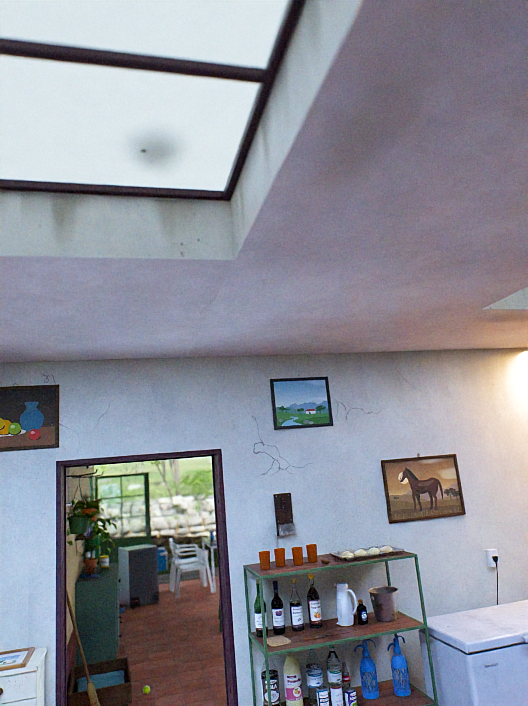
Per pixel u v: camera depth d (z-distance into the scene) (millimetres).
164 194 2001
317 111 1223
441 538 3787
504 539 3907
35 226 1878
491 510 3937
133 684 5001
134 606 7994
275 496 3535
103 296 2314
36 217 1887
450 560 3764
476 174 1564
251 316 2809
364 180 1543
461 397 4102
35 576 3103
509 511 3972
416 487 3822
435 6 965
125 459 3382
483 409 4125
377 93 1181
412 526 3754
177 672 5216
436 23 1003
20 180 1874
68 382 3406
